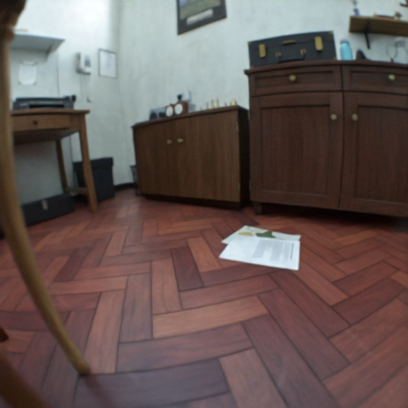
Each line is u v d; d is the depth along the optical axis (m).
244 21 1.158
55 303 0.483
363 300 0.432
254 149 1.017
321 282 0.536
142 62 1.729
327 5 0.832
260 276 0.601
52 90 1.378
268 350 0.350
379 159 0.720
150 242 0.879
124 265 0.697
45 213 1.240
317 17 0.906
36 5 0.918
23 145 1.277
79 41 1.434
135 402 0.252
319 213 1.123
